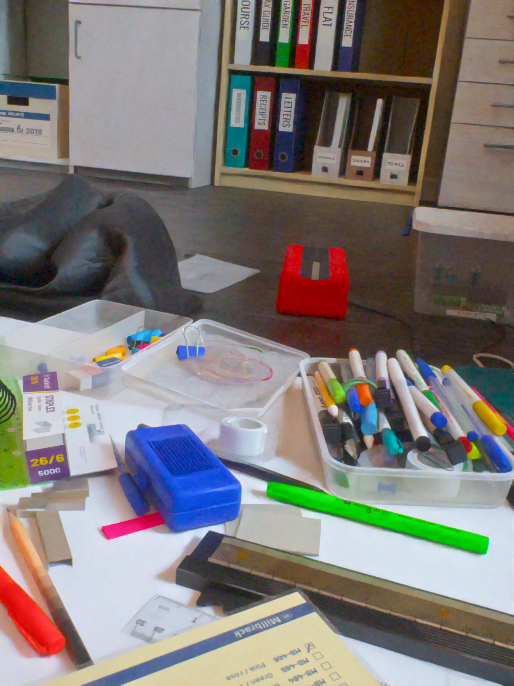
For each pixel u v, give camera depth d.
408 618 0.332
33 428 0.437
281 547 0.390
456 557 0.400
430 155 2.638
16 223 0.806
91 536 0.390
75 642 0.302
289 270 0.891
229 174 2.554
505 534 0.428
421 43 2.512
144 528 0.400
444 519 0.439
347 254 1.376
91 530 0.395
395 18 2.508
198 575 0.350
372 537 0.412
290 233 1.580
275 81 2.443
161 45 2.256
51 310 0.793
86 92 2.360
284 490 0.439
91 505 0.420
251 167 2.535
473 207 2.373
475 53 2.235
